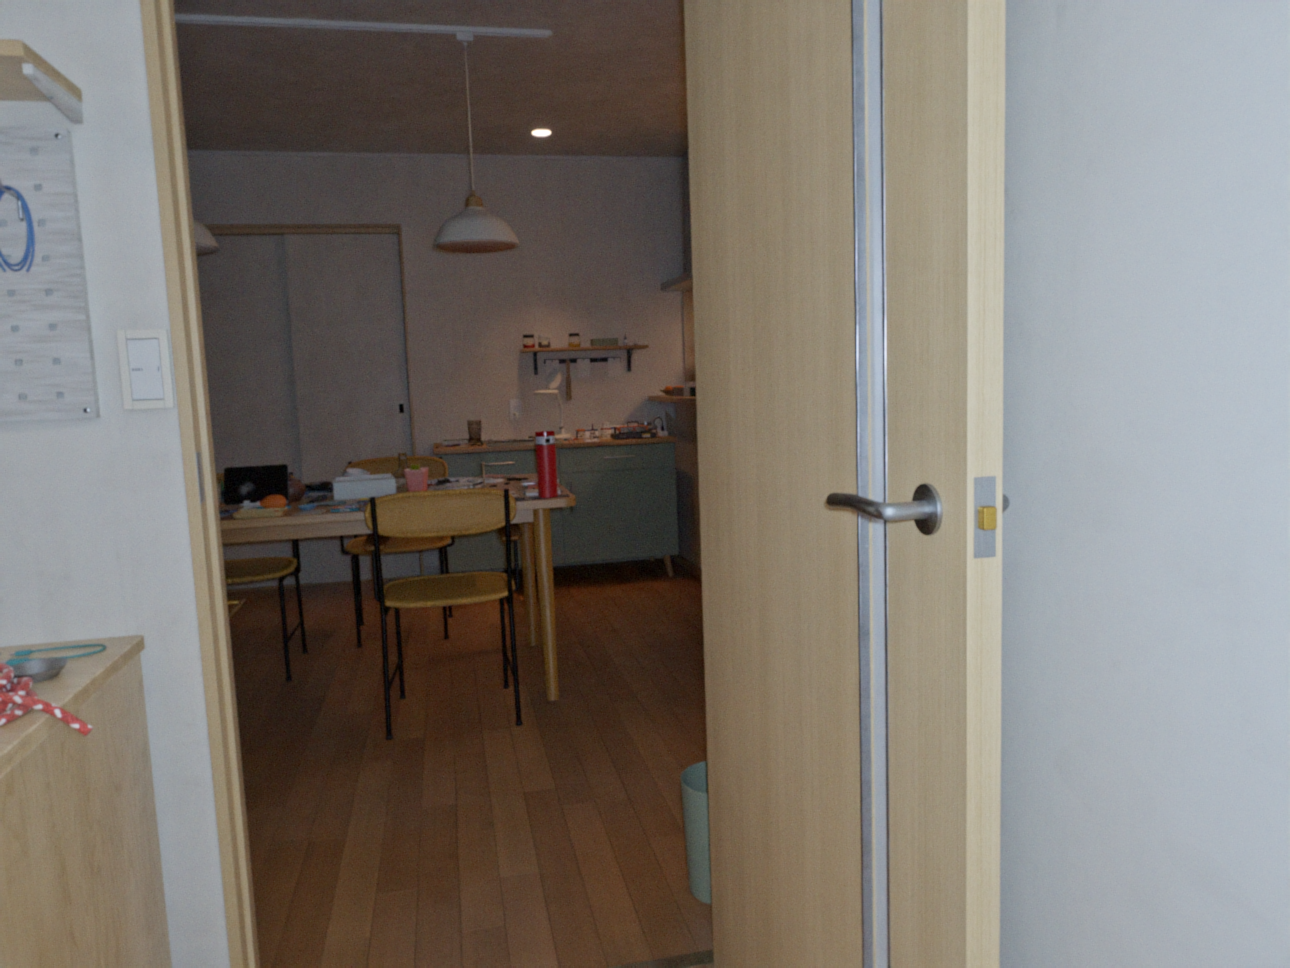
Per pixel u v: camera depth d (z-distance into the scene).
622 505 4.972
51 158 1.326
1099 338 0.771
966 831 0.807
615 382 5.491
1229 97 0.632
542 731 2.923
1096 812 0.810
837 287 0.998
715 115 1.379
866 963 1.035
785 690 1.233
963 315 0.763
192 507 1.425
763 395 1.247
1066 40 0.788
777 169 1.148
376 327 5.186
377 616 4.474
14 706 1.116
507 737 2.885
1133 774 0.763
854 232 0.948
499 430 5.372
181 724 1.462
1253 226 0.620
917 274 0.831
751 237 1.256
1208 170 0.653
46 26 1.325
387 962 1.778
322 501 3.216
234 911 1.501
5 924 0.958
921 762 0.879
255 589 5.180
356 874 2.105
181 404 1.407
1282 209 0.598
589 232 5.369
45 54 1.329
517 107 4.327
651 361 5.525
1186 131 0.670
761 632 1.315
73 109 1.310
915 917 0.910
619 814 2.347
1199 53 0.655
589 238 5.372
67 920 1.105
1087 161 0.772
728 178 1.337
